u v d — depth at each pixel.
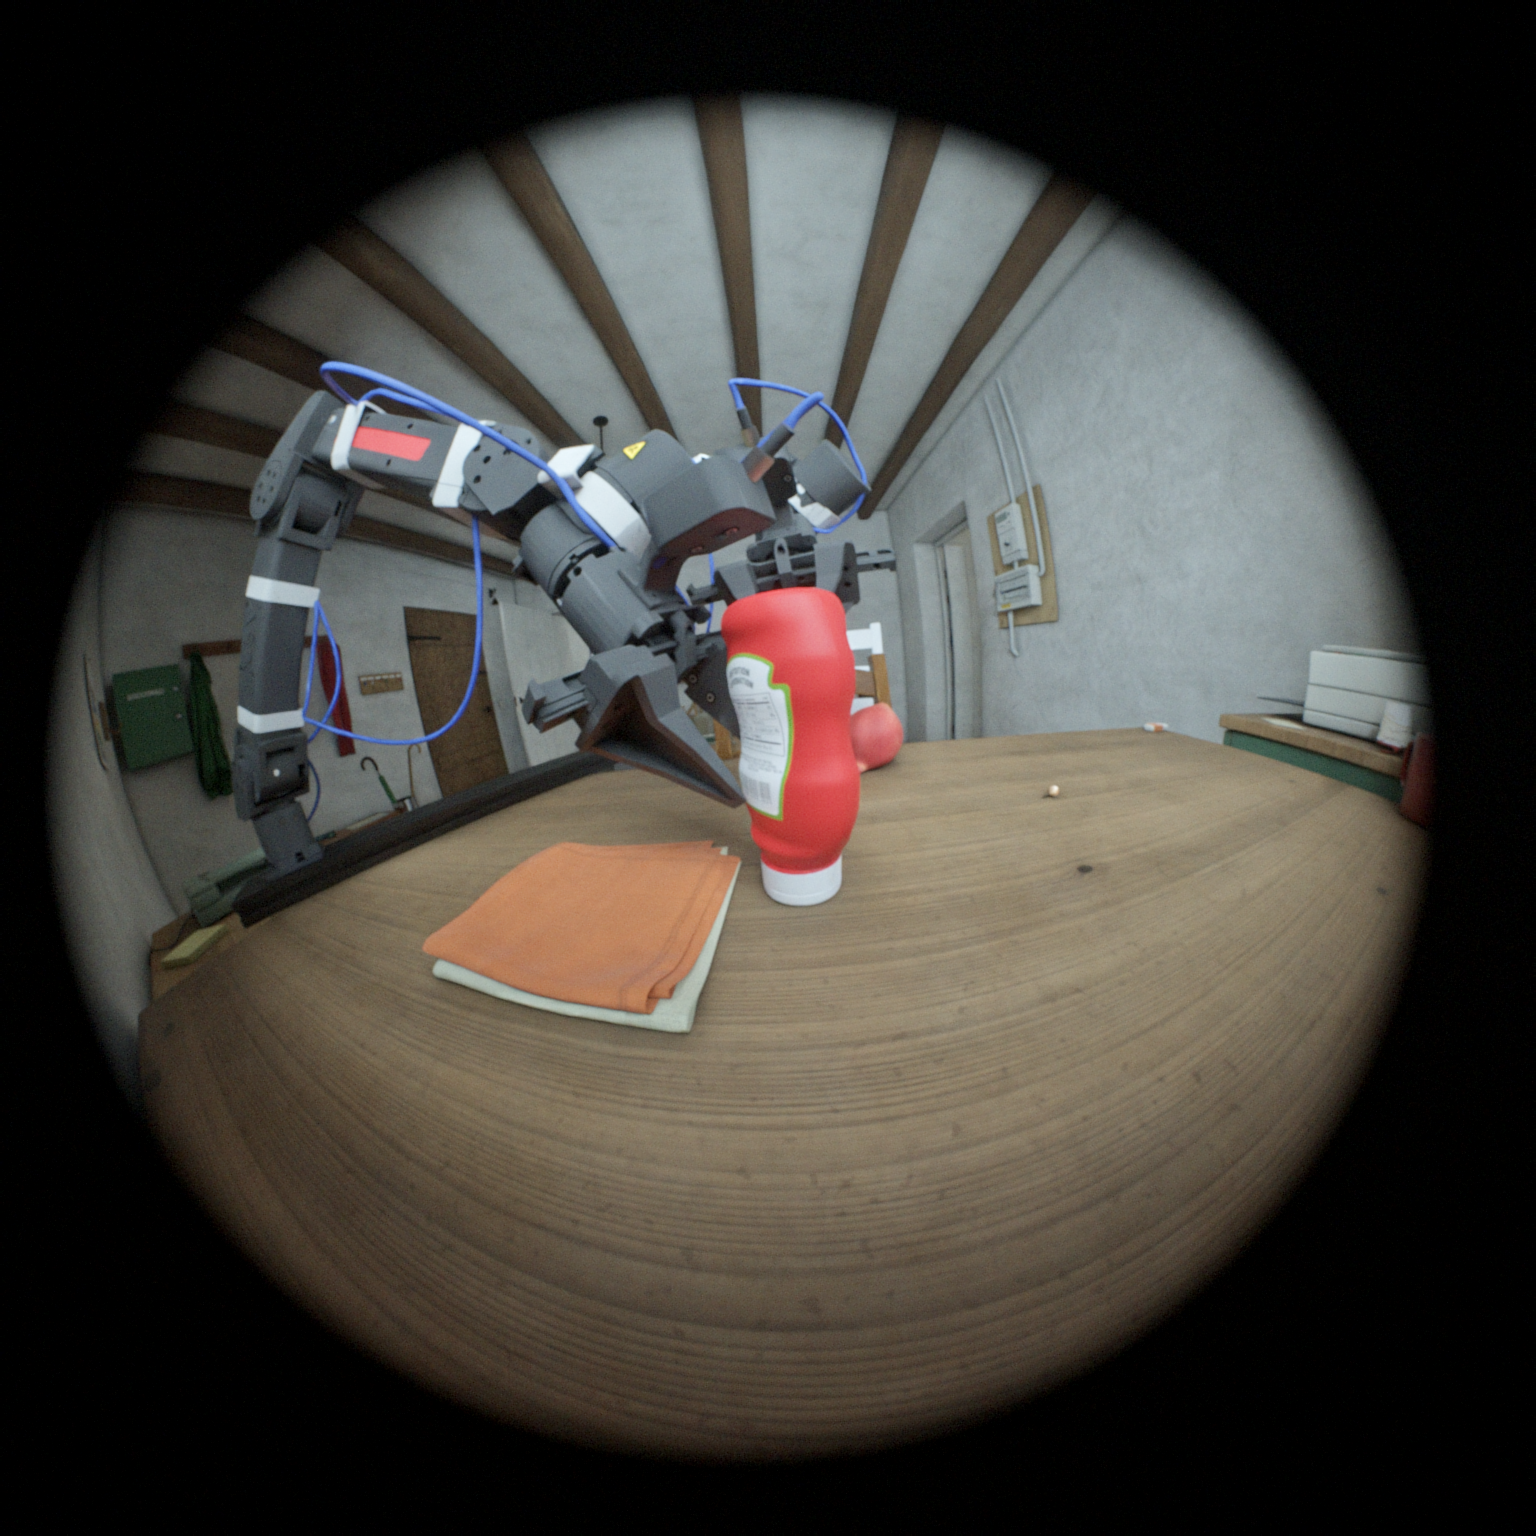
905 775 0.352
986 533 1.534
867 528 2.934
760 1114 0.075
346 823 1.511
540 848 0.279
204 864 0.537
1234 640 0.392
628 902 0.179
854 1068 0.086
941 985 0.109
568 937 0.152
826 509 0.245
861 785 0.340
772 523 0.137
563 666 3.793
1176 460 0.339
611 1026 0.110
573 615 0.161
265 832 0.159
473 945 0.130
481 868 0.247
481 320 0.444
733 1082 0.087
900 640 3.272
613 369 0.945
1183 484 0.361
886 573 3.070
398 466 0.112
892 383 1.115
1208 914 0.078
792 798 0.144
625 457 0.137
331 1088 0.053
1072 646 1.144
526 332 0.586
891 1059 0.086
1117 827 0.172
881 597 3.155
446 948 0.125
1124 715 0.915
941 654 2.824
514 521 0.147
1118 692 0.929
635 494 0.145
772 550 0.241
